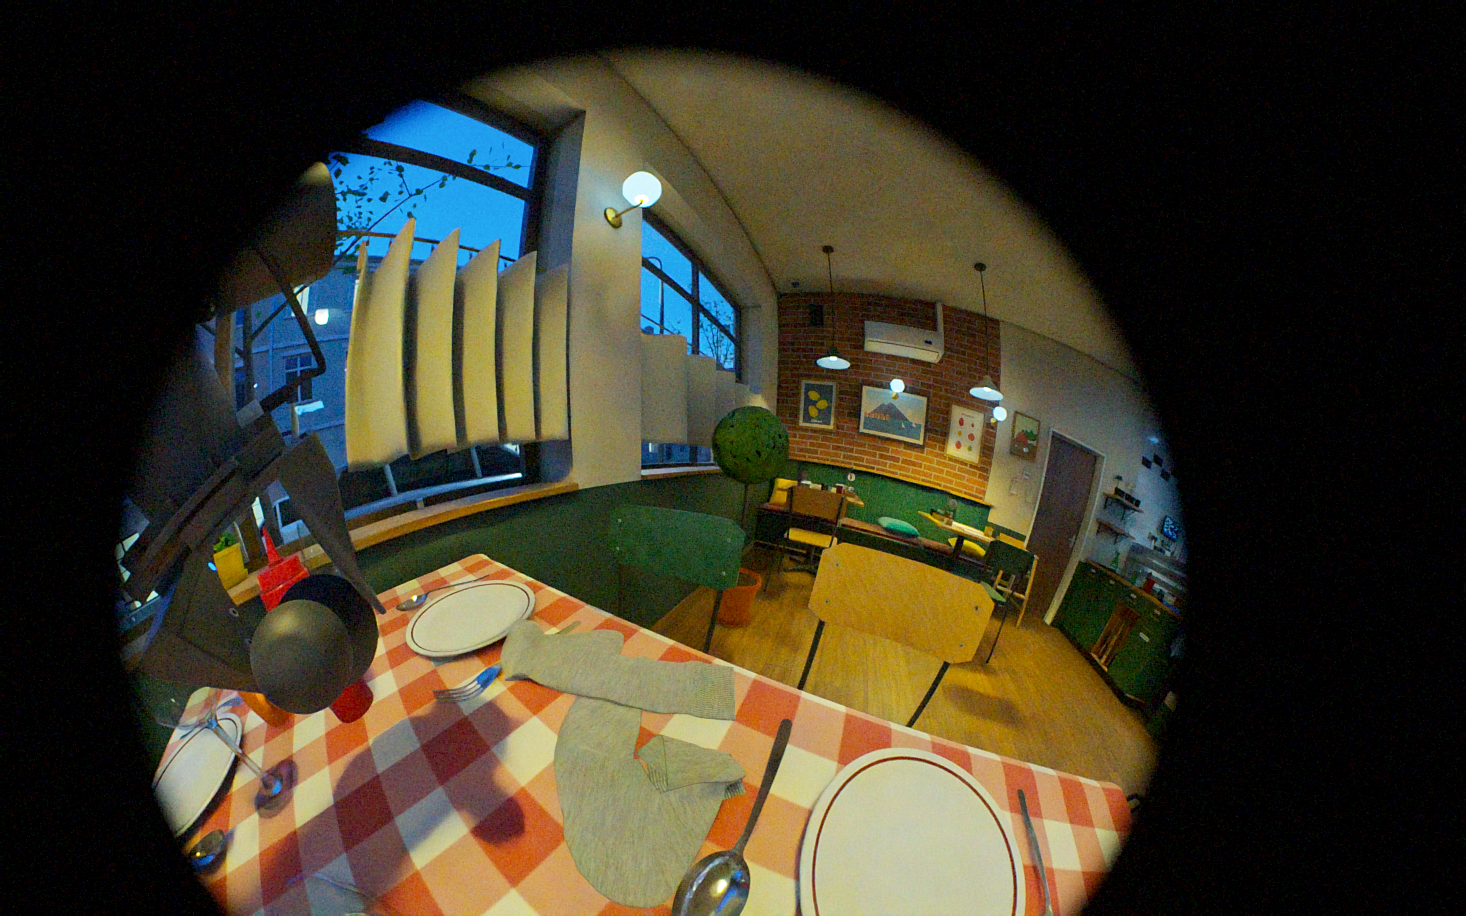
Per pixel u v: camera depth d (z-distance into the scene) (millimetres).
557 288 473
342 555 72
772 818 143
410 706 209
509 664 259
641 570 1262
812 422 2447
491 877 101
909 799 124
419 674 250
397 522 457
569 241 448
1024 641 1153
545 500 748
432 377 383
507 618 352
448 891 84
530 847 124
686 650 303
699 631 1591
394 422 352
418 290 303
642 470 1315
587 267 528
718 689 250
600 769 170
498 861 111
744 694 245
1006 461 1276
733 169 518
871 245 808
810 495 1541
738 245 1102
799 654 1380
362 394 346
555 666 275
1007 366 869
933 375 1464
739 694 246
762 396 2121
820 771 169
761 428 1084
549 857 121
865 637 1474
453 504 591
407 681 237
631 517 762
